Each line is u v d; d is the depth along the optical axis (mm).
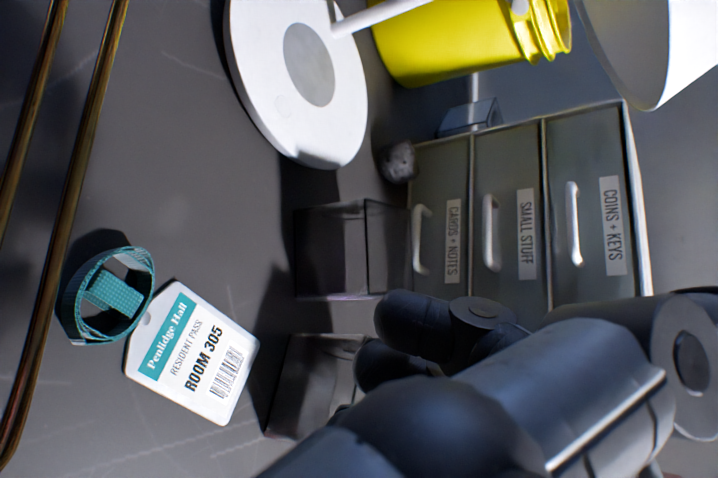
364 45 546
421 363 195
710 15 230
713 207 627
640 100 329
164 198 306
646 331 92
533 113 814
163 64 315
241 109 371
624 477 80
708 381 96
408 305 177
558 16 586
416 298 179
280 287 387
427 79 592
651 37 268
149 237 294
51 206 248
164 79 315
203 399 311
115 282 257
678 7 222
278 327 381
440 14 512
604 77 764
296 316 400
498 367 86
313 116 421
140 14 303
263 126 371
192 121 331
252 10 368
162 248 301
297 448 70
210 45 351
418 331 173
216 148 346
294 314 399
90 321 259
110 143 279
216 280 334
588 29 386
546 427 74
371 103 546
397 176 530
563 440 73
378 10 431
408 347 176
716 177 636
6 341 225
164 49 317
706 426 93
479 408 71
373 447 67
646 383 86
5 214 141
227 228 347
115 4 181
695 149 660
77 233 258
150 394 284
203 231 329
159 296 292
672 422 89
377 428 69
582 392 80
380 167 535
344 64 475
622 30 313
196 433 308
